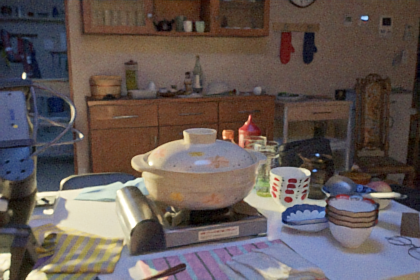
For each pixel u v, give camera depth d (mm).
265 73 3521
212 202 961
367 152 3587
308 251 958
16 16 6666
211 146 1028
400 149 3698
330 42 3668
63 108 7358
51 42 7101
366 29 3763
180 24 3099
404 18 3874
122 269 876
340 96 3326
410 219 1136
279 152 1410
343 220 929
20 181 694
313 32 3537
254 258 885
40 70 7126
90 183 1628
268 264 842
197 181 936
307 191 1198
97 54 3059
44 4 6961
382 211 1207
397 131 3651
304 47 3531
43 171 4226
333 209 953
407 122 3668
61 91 4399
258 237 1032
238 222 1002
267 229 1080
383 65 3894
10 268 674
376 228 1087
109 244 960
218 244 994
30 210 757
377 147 3258
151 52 3182
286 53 3486
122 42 3100
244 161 1009
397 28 3869
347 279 837
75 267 850
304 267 808
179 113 2922
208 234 981
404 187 1485
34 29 6981
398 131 3654
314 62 3653
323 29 3622
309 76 3662
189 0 3192
